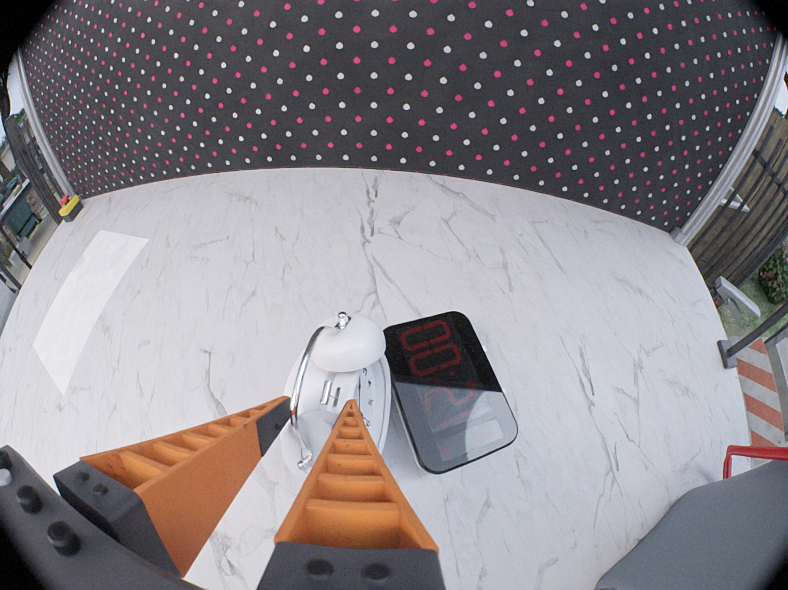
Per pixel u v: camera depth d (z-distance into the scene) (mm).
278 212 423
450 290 355
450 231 414
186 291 332
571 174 447
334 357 157
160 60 255
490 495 227
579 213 475
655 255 438
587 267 396
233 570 160
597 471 234
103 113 297
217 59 290
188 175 496
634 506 203
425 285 357
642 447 243
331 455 76
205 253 371
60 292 306
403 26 275
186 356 282
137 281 336
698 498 156
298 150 464
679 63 191
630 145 361
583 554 180
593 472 234
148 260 360
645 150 357
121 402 233
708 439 233
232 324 311
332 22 268
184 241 385
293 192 453
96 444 191
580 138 382
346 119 413
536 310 346
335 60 323
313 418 137
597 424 264
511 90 341
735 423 236
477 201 460
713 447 223
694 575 60
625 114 316
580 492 222
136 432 218
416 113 398
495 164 462
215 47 270
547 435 260
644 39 192
